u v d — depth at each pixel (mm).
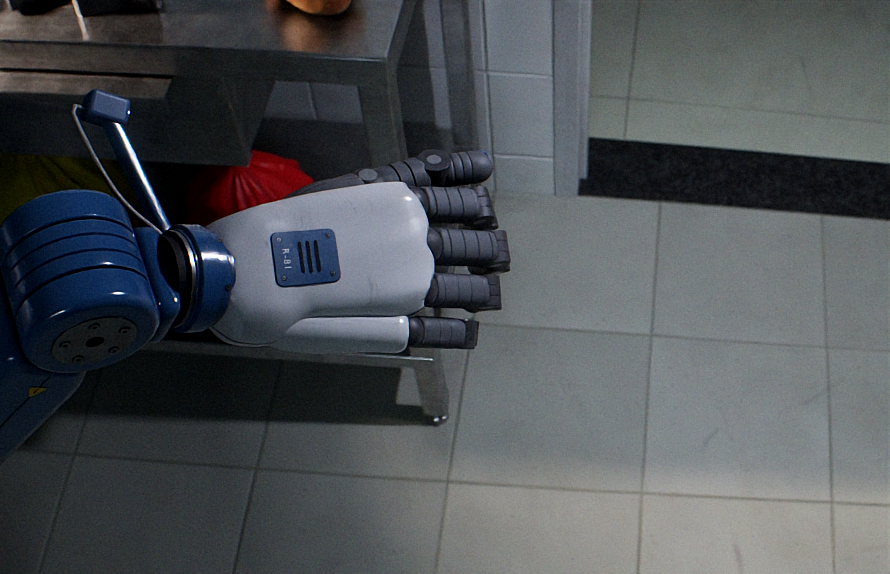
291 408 1818
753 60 2442
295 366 1861
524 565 1751
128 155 664
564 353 1970
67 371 616
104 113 654
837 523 1886
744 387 1997
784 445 1948
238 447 1764
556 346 1974
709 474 1894
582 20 1871
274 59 1161
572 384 1940
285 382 1841
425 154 801
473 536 1761
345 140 1885
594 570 1768
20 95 1132
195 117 1228
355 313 725
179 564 1642
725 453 1920
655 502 1850
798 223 2217
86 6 1125
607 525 1813
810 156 2318
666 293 2075
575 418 1906
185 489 1708
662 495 1860
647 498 1851
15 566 1583
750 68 2427
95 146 1252
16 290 578
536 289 2030
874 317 2127
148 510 1677
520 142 2031
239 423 1786
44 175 1510
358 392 1857
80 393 1757
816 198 2260
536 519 1796
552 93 1938
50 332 576
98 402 1756
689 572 1795
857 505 1911
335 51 1165
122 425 1743
